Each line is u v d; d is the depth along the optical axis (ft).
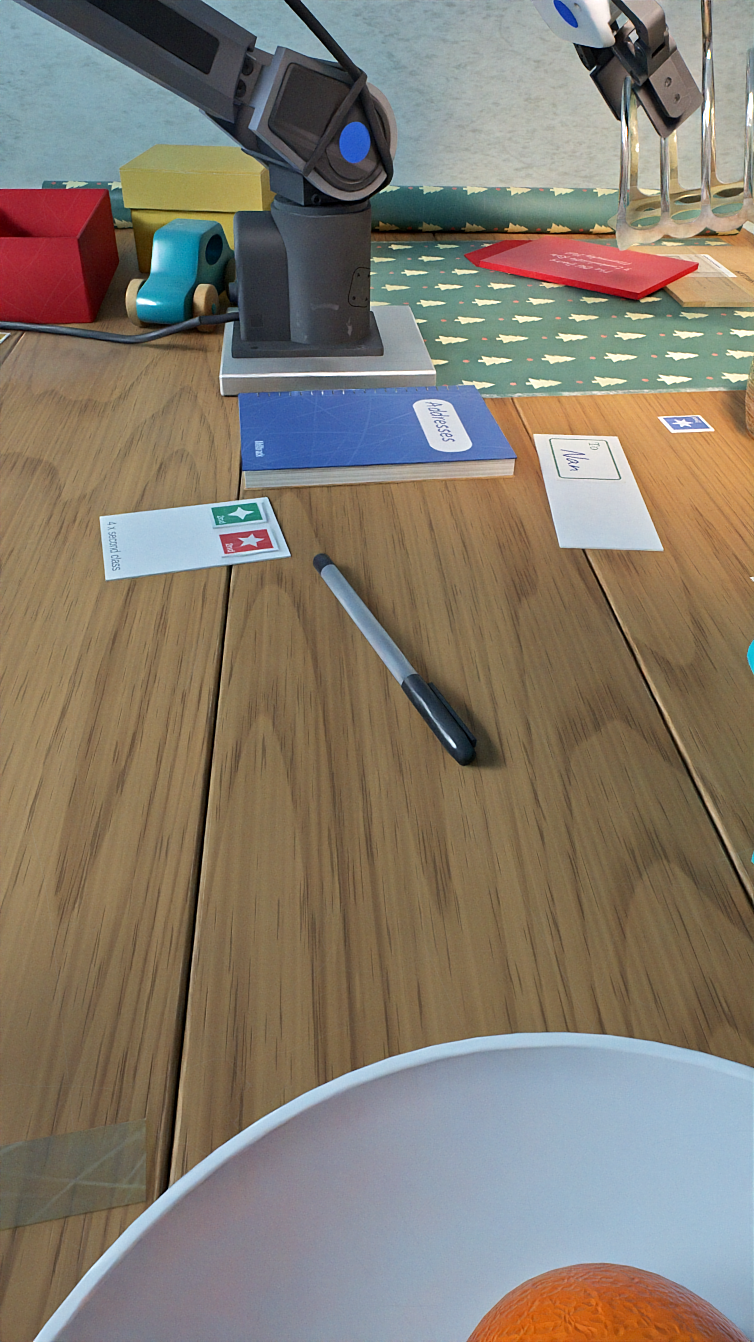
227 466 1.642
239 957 0.846
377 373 1.890
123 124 3.021
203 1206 0.555
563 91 3.054
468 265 2.718
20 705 1.119
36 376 1.963
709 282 2.574
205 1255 0.549
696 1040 0.790
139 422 1.785
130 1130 0.721
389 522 1.493
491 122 3.096
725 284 2.561
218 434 1.748
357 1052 0.776
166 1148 0.713
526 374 2.026
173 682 1.159
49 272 2.158
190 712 1.114
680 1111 0.620
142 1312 0.523
